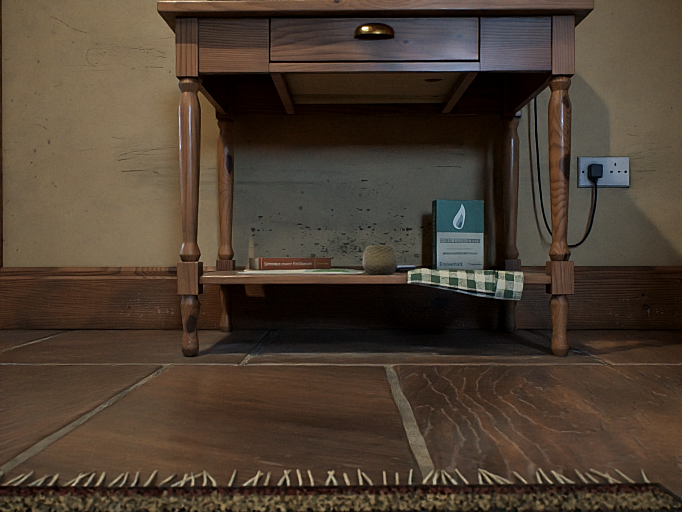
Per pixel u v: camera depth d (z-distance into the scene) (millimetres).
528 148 1806
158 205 1820
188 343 1329
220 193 1727
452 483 585
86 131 1822
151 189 1820
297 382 1064
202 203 1819
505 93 1708
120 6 1818
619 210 1804
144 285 1802
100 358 1317
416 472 625
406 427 798
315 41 1316
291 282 1327
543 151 1805
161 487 564
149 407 889
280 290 1797
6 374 1137
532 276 1321
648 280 1784
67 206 1824
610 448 702
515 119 1712
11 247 1826
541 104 1804
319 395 970
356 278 1325
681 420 818
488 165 1808
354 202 1813
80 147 1822
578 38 1802
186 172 1323
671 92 1800
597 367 1194
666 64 1799
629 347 1445
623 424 799
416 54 1314
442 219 1657
